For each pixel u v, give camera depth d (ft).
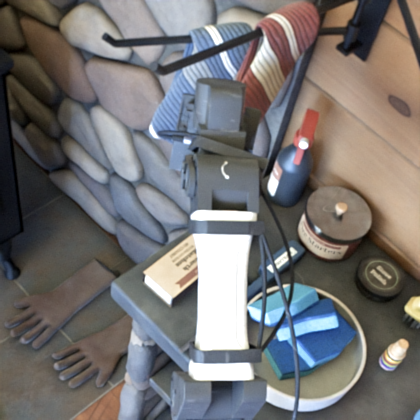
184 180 2.561
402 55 3.541
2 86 4.732
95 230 7.010
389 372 4.018
